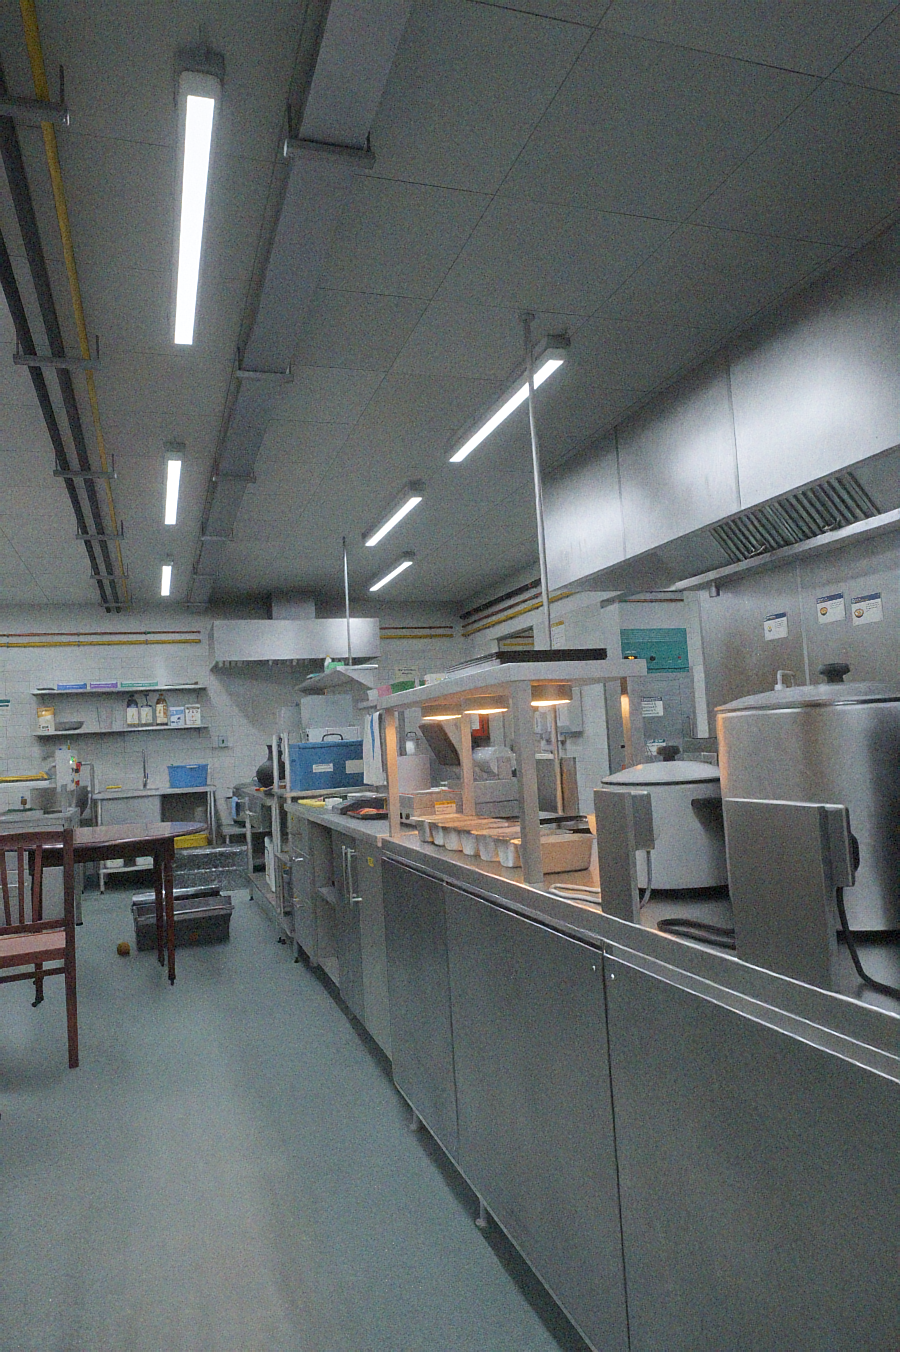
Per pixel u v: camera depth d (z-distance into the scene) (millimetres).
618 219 2633
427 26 1880
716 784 1496
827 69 2075
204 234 2440
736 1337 1085
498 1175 1848
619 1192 1362
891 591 4076
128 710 8330
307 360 3462
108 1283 1950
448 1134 2167
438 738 3079
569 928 1496
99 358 3337
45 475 4650
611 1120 1370
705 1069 1127
